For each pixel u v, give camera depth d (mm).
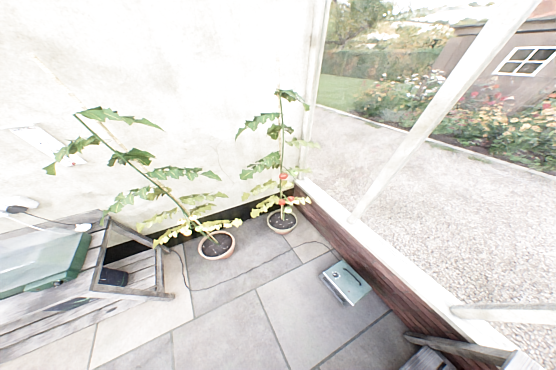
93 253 844
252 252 1581
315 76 916
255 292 1318
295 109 1081
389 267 1001
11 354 946
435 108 527
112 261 1421
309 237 1698
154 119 788
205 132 939
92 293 743
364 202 996
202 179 1181
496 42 384
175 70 691
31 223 900
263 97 933
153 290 1191
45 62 541
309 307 1235
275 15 698
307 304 1250
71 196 885
